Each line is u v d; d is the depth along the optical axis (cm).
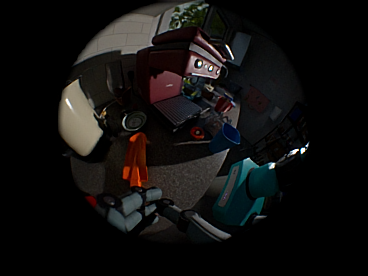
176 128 23.0
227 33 42.5
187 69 10.1
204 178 16.4
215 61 13.6
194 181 15.5
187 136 25.3
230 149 133.6
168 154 19.5
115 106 26.5
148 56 13.4
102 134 13.5
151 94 23.5
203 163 19.6
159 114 24.4
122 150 16.0
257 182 11.6
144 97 26.1
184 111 26.9
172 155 19.5
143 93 25.2
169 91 29.1
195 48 7.7
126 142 18.0
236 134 18.5
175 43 7.7
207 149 23.3
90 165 7.8
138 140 19.3
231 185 17.4
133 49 19.1
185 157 20.0
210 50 9.4
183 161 19.0
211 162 20.2
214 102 51.5
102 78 17.3
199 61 9.7
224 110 38.4
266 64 54.3
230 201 11.4
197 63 9.8
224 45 6.4
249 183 14.4
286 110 56.0
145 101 27.5
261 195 7.3
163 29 19.2
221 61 15.2
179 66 9.7
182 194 12.6
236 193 13.1
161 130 24.5
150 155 17.9
